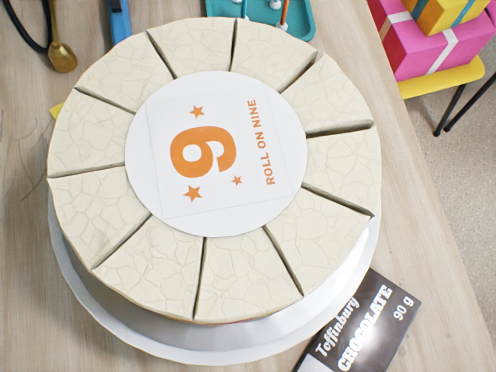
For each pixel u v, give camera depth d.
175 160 0.288
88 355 0.411
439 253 0.463
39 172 0.468
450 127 1.476
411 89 1.133
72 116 0.296
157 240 0.271
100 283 0.334
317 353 0.412
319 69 0.320
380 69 0.537
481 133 1.504
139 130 0.294
